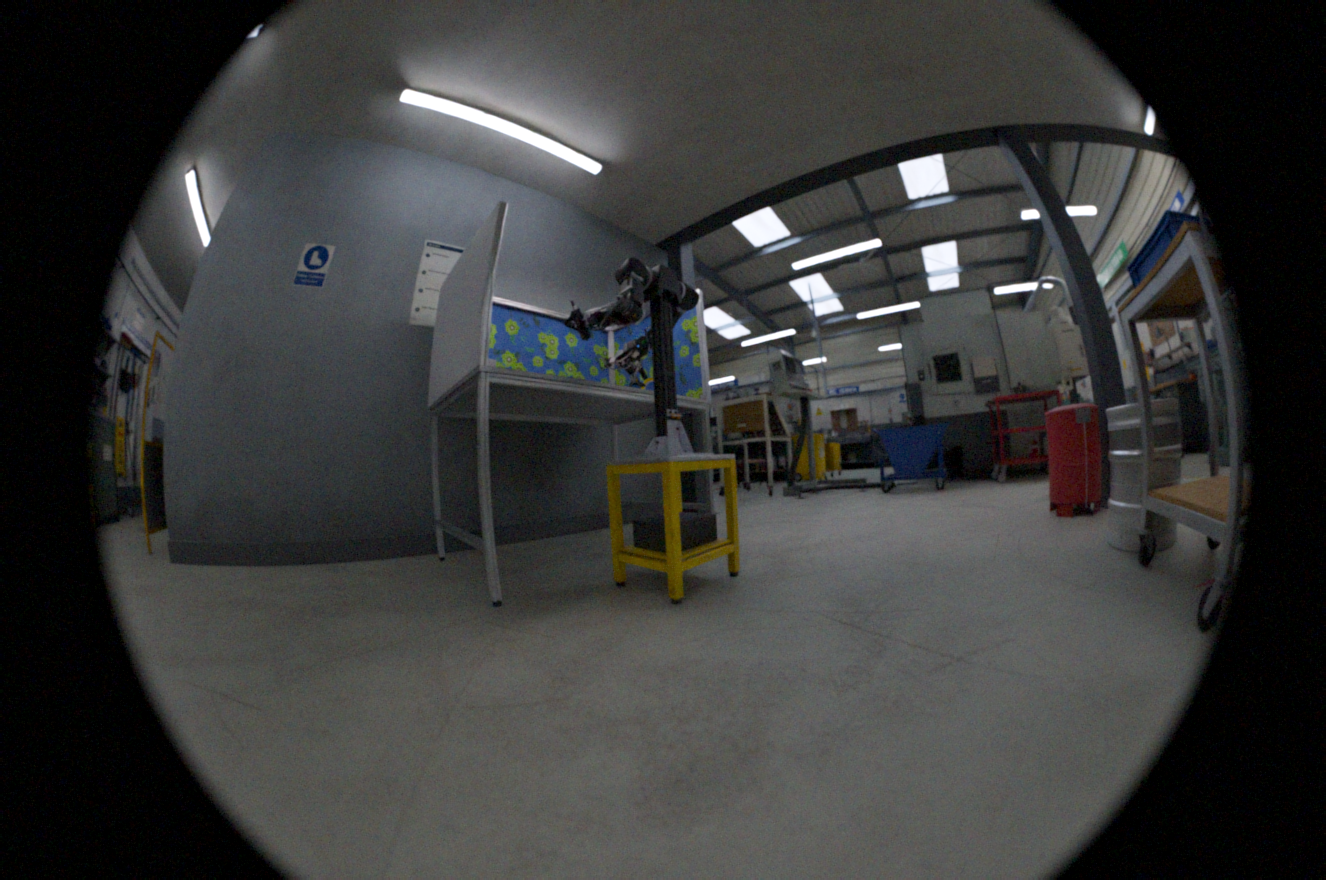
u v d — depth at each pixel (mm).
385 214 1431
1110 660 191
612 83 1373
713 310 12001
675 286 1370
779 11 808
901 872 107
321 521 1198
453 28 677
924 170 4693
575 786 328
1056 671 284
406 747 320
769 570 1342
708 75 1339
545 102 1438
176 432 484
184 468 528
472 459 1909
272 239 872
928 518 1824
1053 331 2140
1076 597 450
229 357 775
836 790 279
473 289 1154
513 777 326
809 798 278
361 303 1397
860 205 5773
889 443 3250
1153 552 296
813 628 796
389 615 813
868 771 296
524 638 811
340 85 633
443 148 1571
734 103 1562
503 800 275
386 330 1526
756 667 654
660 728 476
